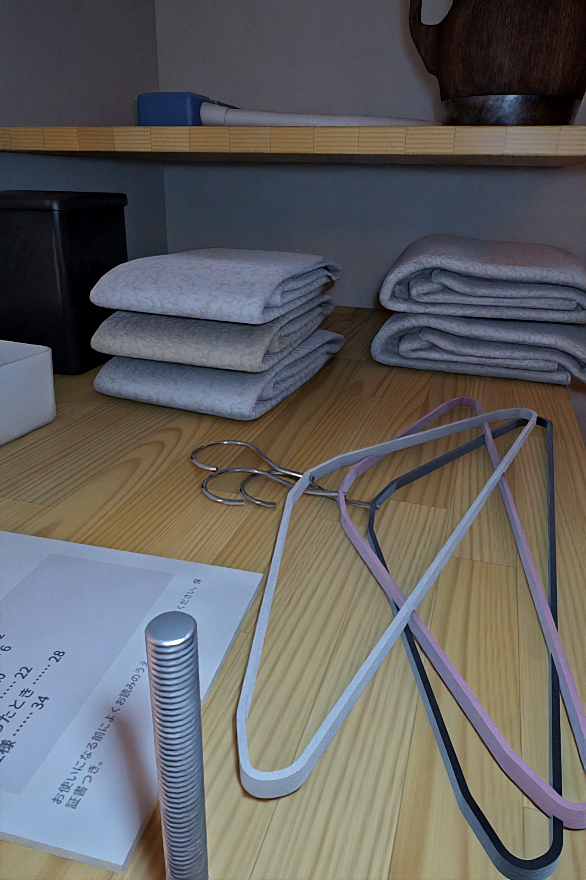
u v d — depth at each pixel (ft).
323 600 0.983
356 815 0.654
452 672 0.791
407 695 0.806
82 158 2.615
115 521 1.193
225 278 1.656
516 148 1.566
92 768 0.684
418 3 1.732
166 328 1.711
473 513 1.146
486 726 0.717
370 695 0.805
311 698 0.799
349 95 2.848
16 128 1.962
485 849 0.621
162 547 1.113
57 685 0.793
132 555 1.065
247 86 2.968
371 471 1.416
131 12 2.798
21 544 1.090
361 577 1.041
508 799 0.674
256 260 1.911
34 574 1.010
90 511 1.226
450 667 0.799
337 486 1.344
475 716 0.740
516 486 1.361
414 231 2.977
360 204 3.007
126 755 0.700
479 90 1.654
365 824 0.645
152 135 1.837
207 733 0.746
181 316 1.666
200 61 2.992
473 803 0.646
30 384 1.534
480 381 2.059
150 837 0.628
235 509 1.244
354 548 1.122
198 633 0.888
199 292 1.613
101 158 2.736
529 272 1.940
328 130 1.685
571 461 1.487
